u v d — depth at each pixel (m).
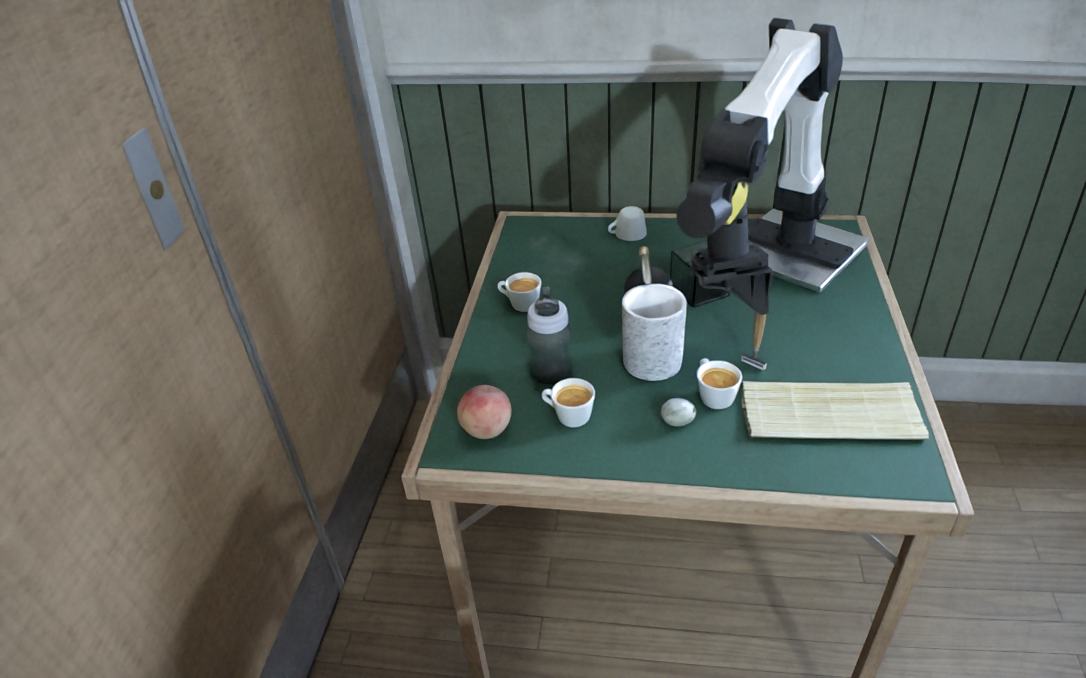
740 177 1.027
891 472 1.031
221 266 1.192
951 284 1.897
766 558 1.742
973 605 1.613
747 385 1.162
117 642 0.973
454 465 1.084
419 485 1.081
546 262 1.492
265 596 1.370
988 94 1.604
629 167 1.817
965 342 1.996
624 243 1.530
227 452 1.232
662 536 1.804
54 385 0.861
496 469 1.073
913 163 1.722
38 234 0.829
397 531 1.860
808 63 1.096
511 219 1.634
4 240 0.781
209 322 1.169
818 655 1.553
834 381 1.177
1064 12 1.485
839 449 1.068
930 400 1.134
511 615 1.666
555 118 1.768
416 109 1.801
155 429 1.049
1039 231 1.777
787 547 1.762
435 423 1.154
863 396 1.134
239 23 1.217
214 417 1.192
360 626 1.666
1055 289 1.864
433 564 1.780
